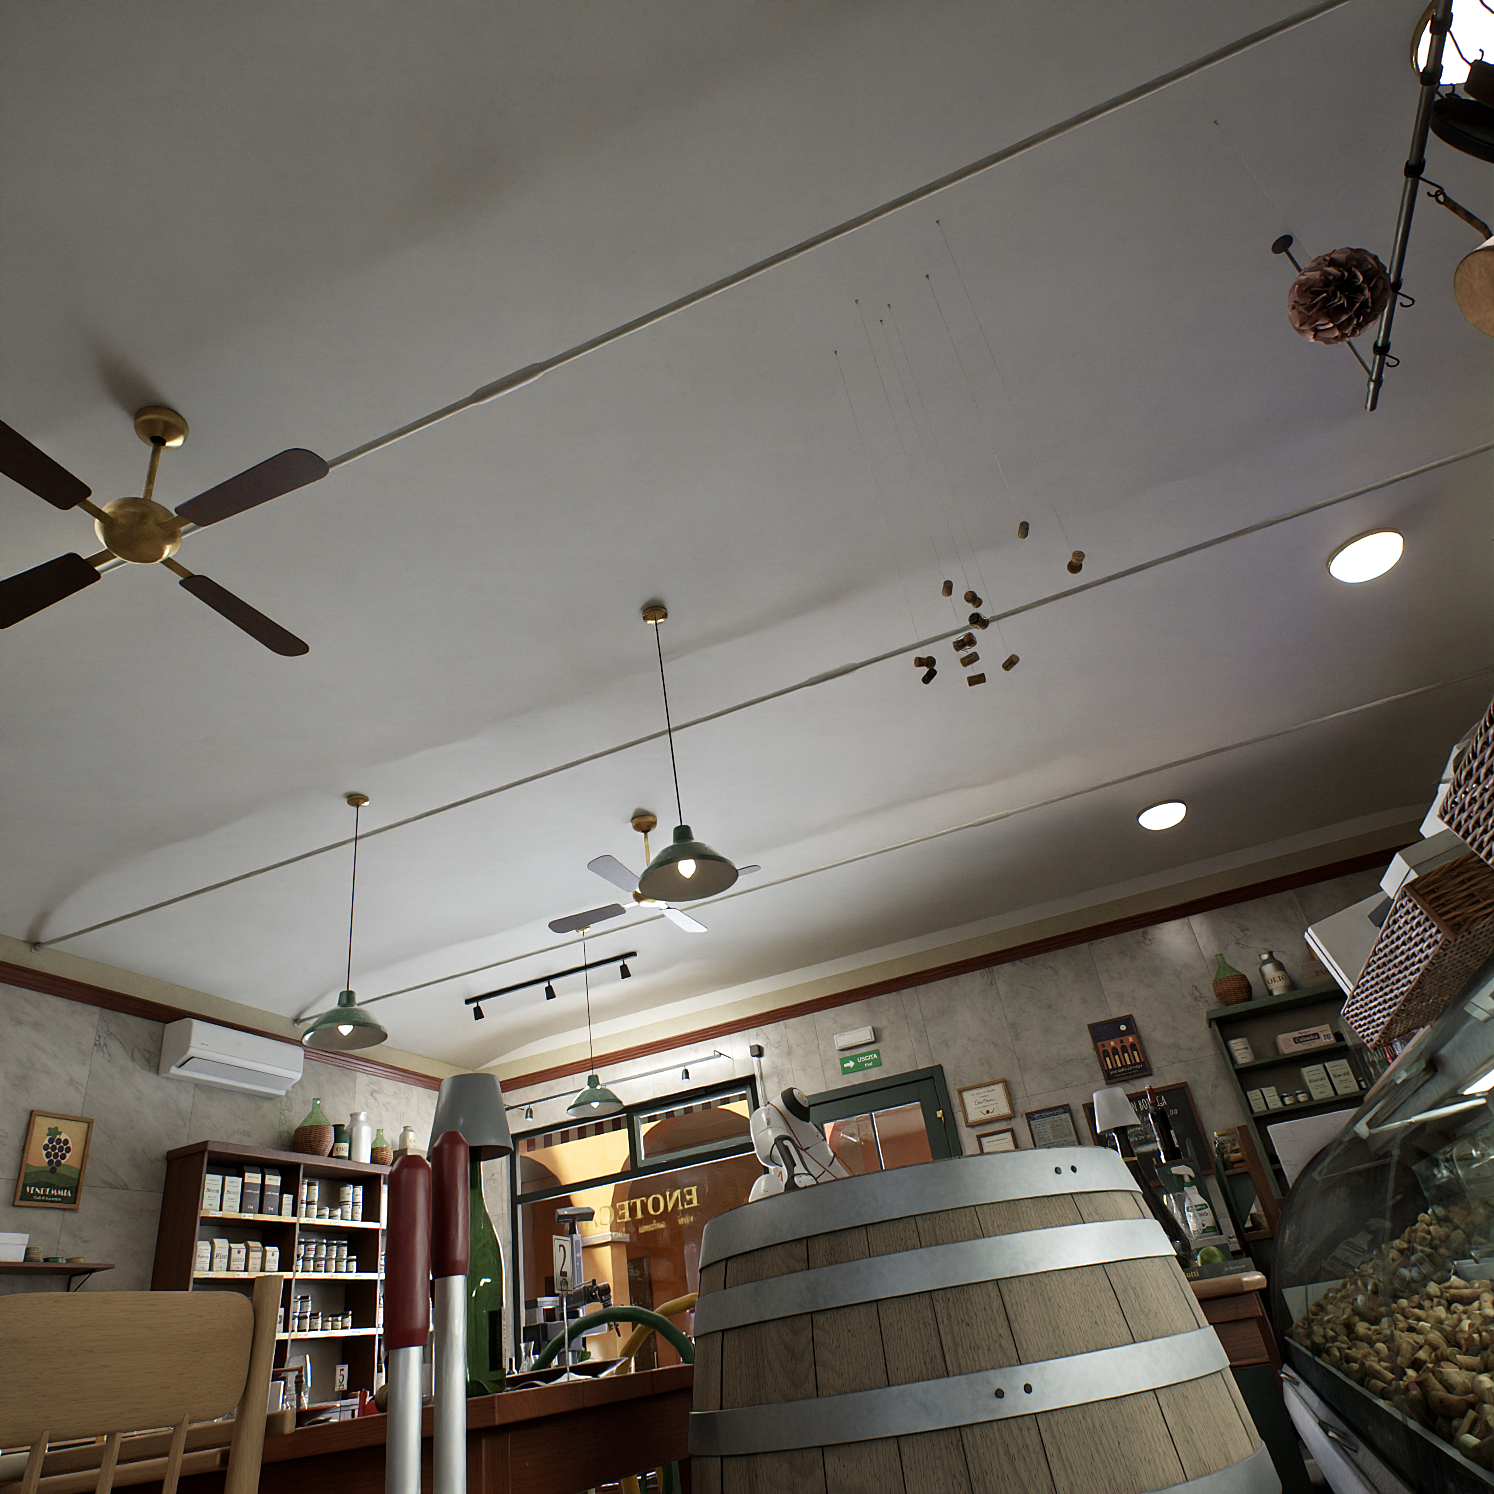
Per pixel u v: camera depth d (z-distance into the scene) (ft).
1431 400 12.002
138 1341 3.024
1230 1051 21.374
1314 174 9.302
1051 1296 3.436
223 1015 21.260
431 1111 26.459
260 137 7.770
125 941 18.783
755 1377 3.581
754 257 9.202
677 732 15.823
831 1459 3.278
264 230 8.369
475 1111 4.452
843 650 14.597
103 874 17.005
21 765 14.109
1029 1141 22.624
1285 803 21.699
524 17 7.347
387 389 9.824
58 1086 17.561
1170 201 9.324
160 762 14.523
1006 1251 3.509
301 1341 20.457
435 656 13.385
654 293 9.364
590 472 11.082
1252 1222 13.631
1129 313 10.319
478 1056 28.024
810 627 14.022
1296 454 12.461
